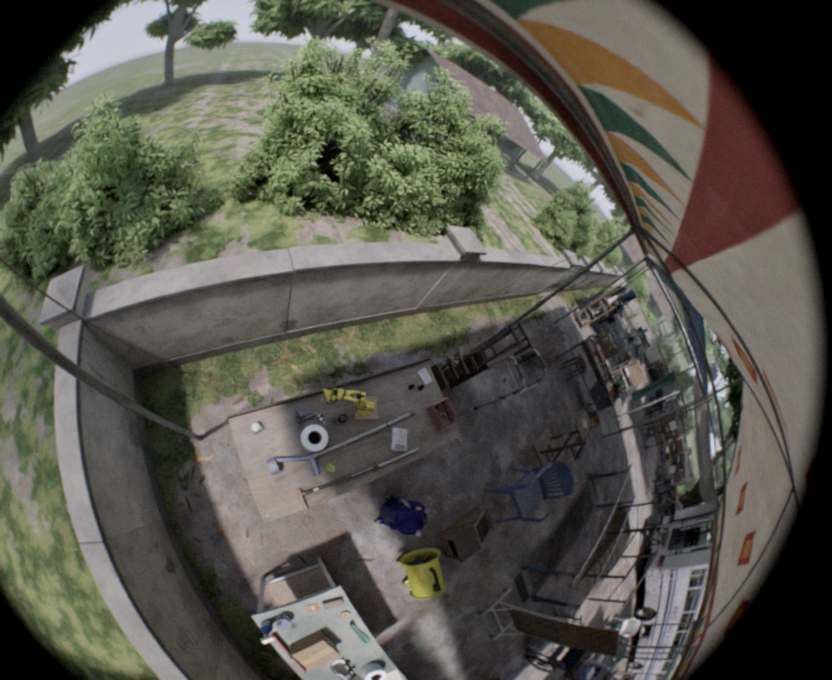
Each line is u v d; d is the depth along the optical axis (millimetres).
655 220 802
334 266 1775
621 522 3035
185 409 1865
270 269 1563
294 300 1990
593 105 285
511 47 180
